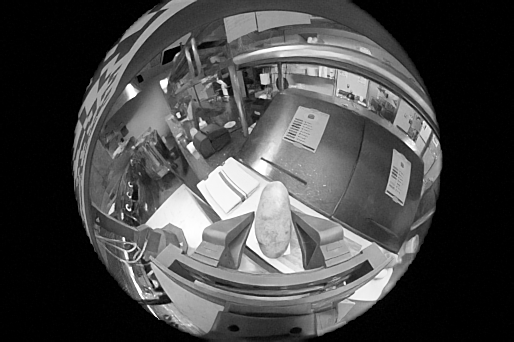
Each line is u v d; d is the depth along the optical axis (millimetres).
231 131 876
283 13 97
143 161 1008
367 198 255
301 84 2356
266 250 96
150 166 1122
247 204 426
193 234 315
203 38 435
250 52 276
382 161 246
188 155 745
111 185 556
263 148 537
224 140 715
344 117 380
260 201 122
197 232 322
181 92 2570
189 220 357
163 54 893
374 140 283
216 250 51
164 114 2884
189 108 833
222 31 434
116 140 1268
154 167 1180
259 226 108
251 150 567
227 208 400
